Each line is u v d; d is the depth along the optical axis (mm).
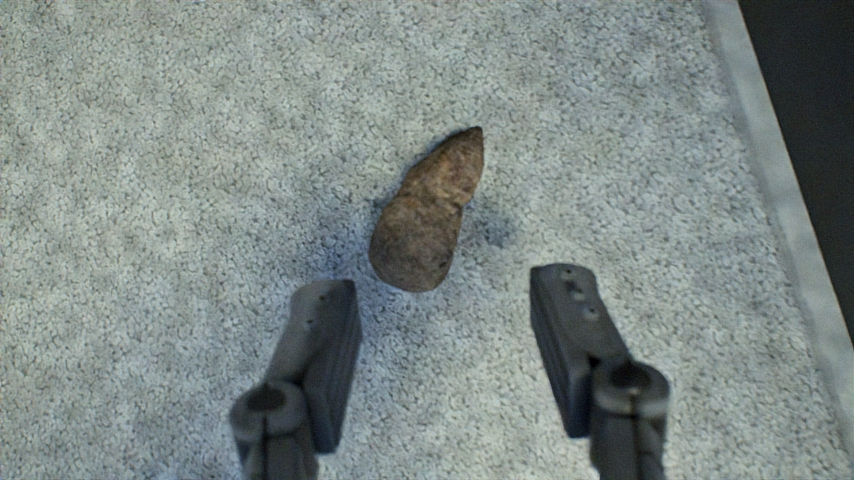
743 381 185
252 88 210
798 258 186
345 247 202
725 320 187
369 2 208
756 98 191
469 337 195
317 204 205
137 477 204
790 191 187
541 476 189
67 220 215
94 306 211
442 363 195
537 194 196
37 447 210
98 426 208
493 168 198
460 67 202
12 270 216
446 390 195
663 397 92
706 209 190
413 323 198
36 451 210
